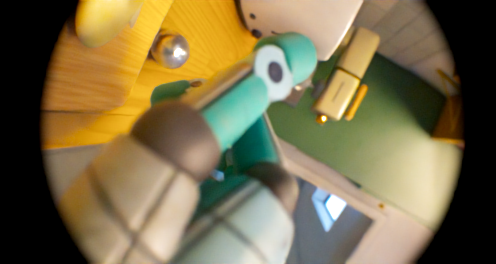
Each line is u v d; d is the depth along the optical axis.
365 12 0.594
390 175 0.768
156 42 0.182
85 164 1.210
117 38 0.136
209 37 0.297
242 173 0.064
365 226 1.372
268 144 0.068
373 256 1.311
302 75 0.079
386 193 0.770
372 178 0.780
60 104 0.116
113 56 0.141
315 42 0.299
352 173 0.794
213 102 0.052
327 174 1.368
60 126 0.141
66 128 0.149
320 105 0.591
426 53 0.581
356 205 1.322
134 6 0.101
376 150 0.777
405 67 0.744
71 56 0.108
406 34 0.568
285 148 1.413
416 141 0.748
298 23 0.276
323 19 0.256
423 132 0.742
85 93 0.133
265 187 0.054
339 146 0.802
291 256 3.211
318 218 3.461
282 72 0.069
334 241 2.536
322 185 1.357
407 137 0.755
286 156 1.413
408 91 0.752
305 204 4.566
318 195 4.357
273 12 0.280
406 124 0.755
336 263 1.431
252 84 0.060
